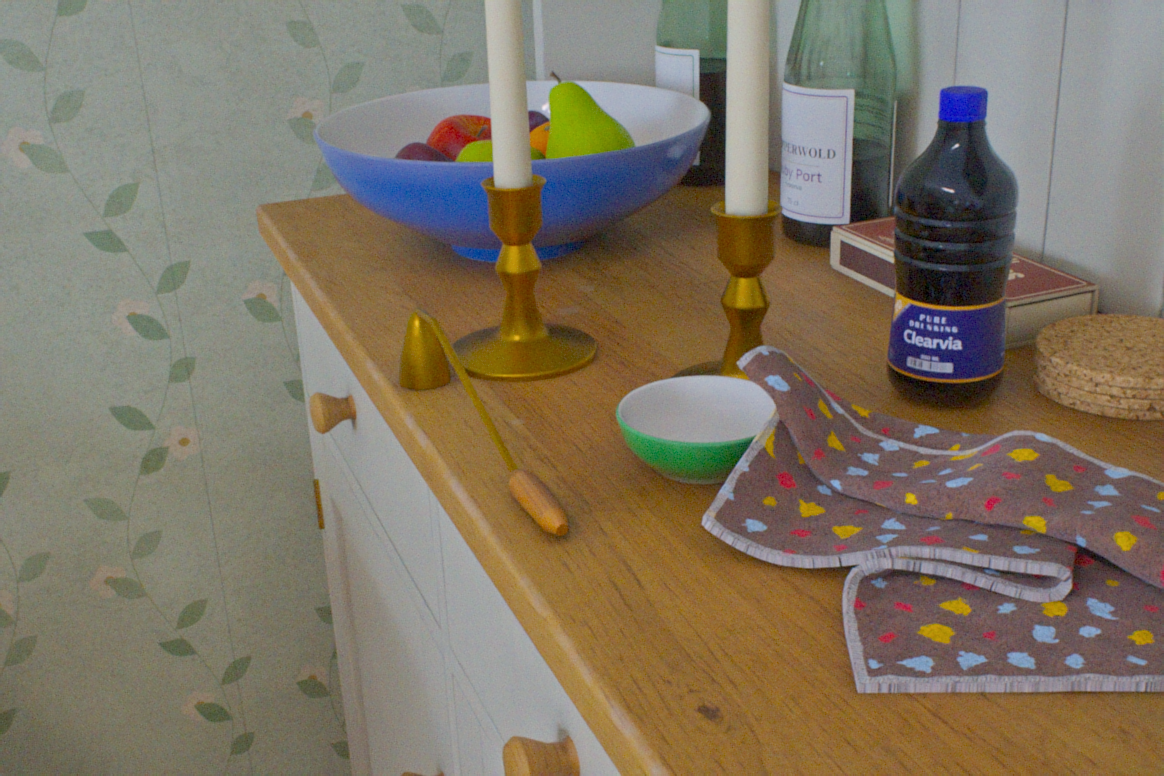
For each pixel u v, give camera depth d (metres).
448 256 1.038
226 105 1.242
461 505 0.676
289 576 1.431
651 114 1.109
